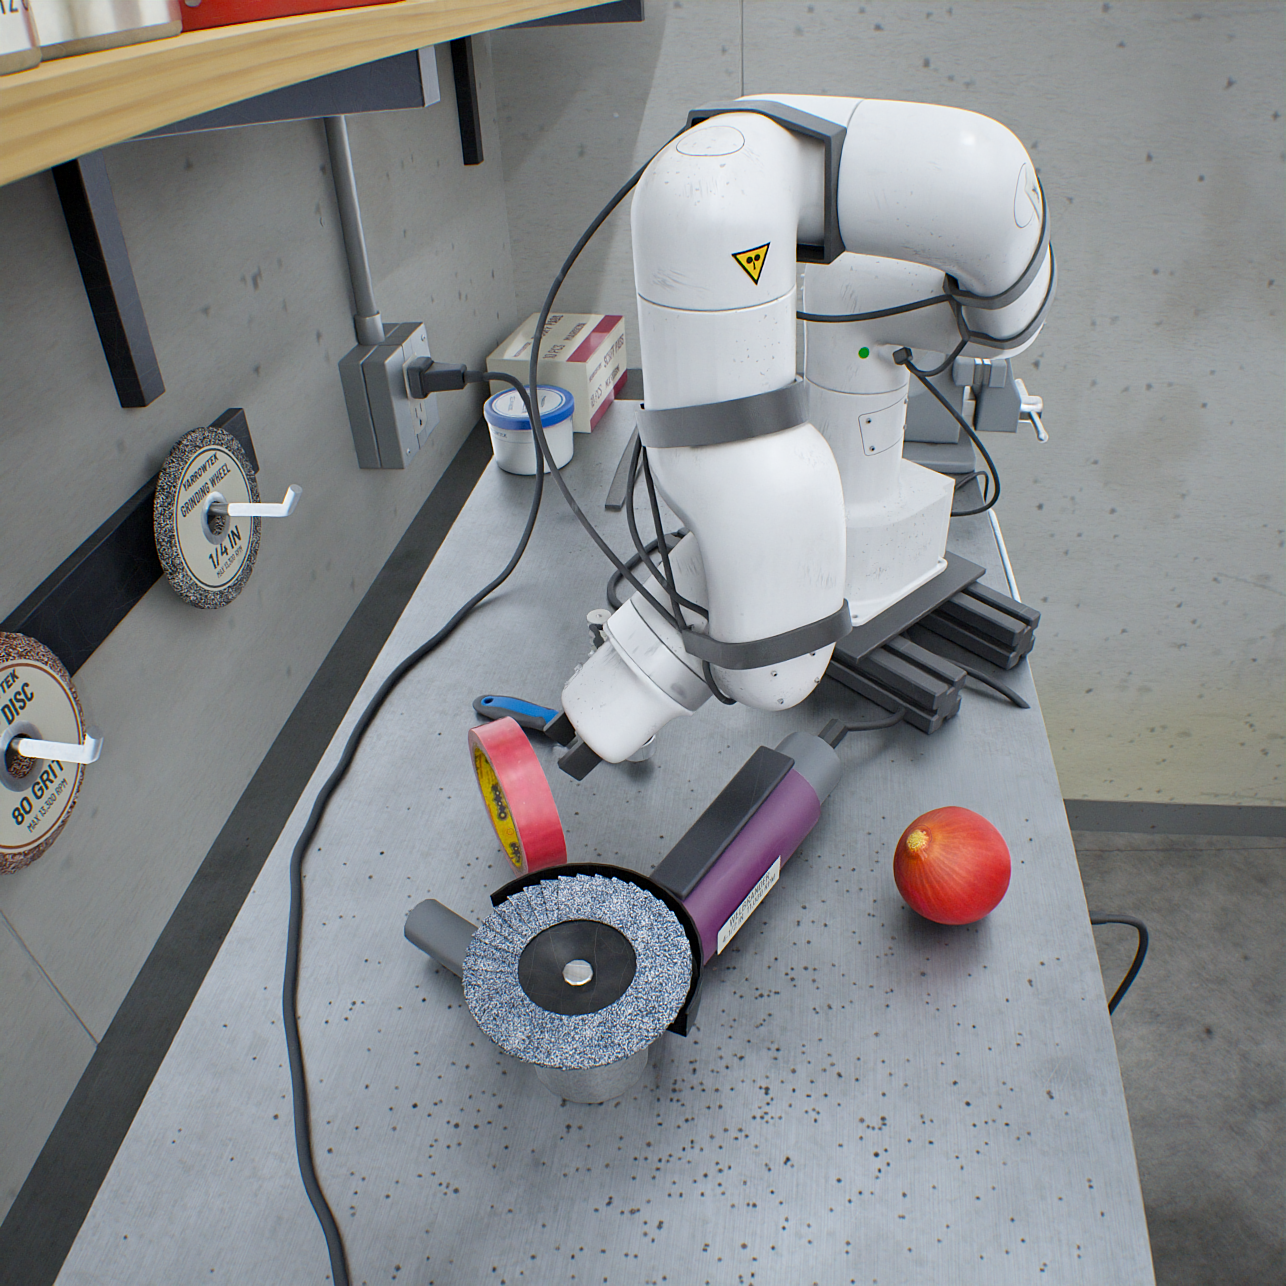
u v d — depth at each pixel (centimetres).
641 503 103.5
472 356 118.5
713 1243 44.5
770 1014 55.0
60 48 30.9
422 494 105.2
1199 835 176.9
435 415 95.0
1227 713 159.7
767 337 45.9
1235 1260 114.3
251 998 56.7
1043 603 152.4
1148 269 119.4
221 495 60.4
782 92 114.0
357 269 81.8
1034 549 147.0
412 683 80.9
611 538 98.0
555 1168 48.1
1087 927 58.3
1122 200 114.9
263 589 73.0
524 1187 47.2
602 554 95.7
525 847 57.7
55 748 41.4
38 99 17.3
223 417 65.0
